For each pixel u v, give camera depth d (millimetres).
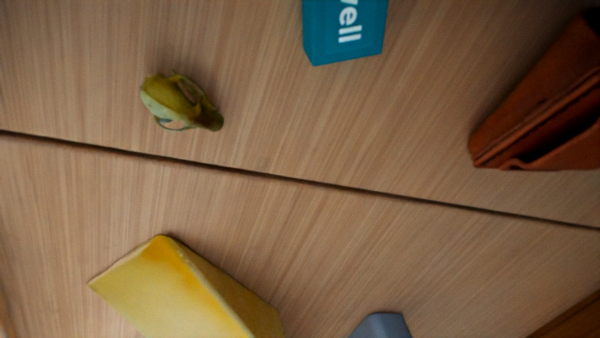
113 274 209
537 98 147
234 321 215
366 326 299
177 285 208
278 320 263
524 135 146
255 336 221
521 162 158
